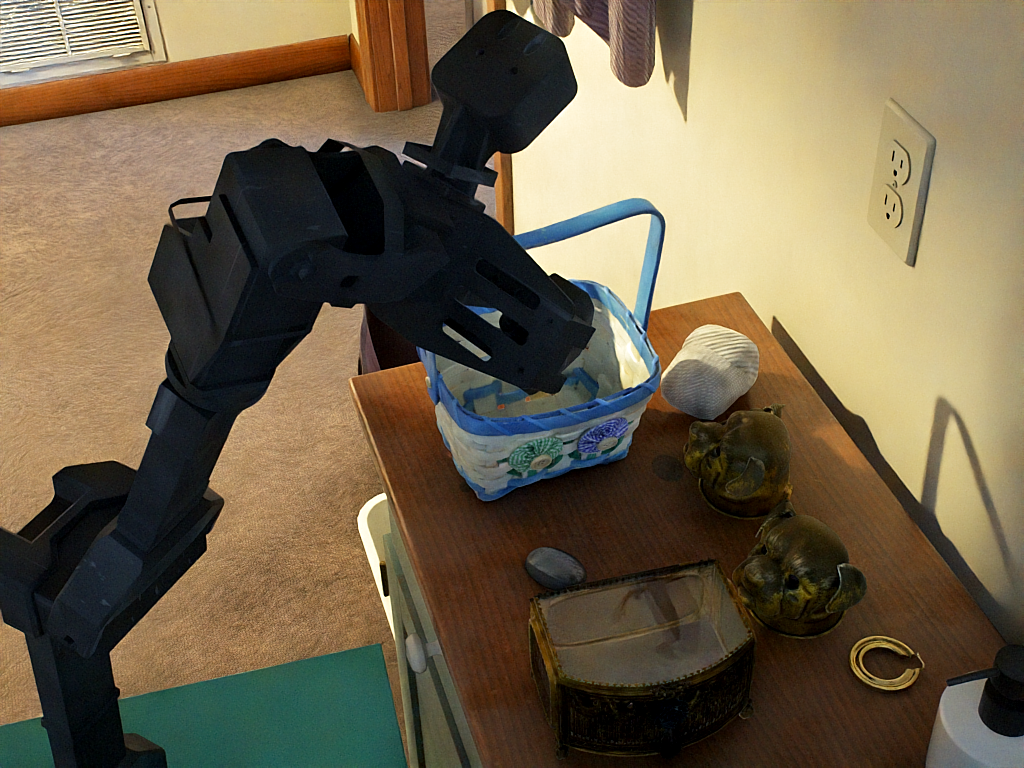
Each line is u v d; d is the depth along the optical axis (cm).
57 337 276.7
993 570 114.2
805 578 106.6
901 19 109.6
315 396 261.0
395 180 57.9
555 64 59.8
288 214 54.5
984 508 113.3
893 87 112.7
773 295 142.8
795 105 129.4
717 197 151.2
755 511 119.1
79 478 80.4
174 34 337.7
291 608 222.7
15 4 322.7
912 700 105.0
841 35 118.8
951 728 92.3
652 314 140.7
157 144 330.1
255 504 240.3
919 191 111.2
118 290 287.7
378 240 57.9
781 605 107.4
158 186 316.6
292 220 54.4
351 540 233.2
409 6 324.4
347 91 346.4
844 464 123.8
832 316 131.3
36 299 286.1
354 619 220.6
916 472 122.5
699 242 158.9
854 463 123.9
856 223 123.1
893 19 110.7
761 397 130.8
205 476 72.0
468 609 112.8
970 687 94.5
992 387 108.3
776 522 110.6
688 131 155.1
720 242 153.1
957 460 115.6
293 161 56.1
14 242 301.5
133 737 101.0
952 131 106.1
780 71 130.8
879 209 117.3
